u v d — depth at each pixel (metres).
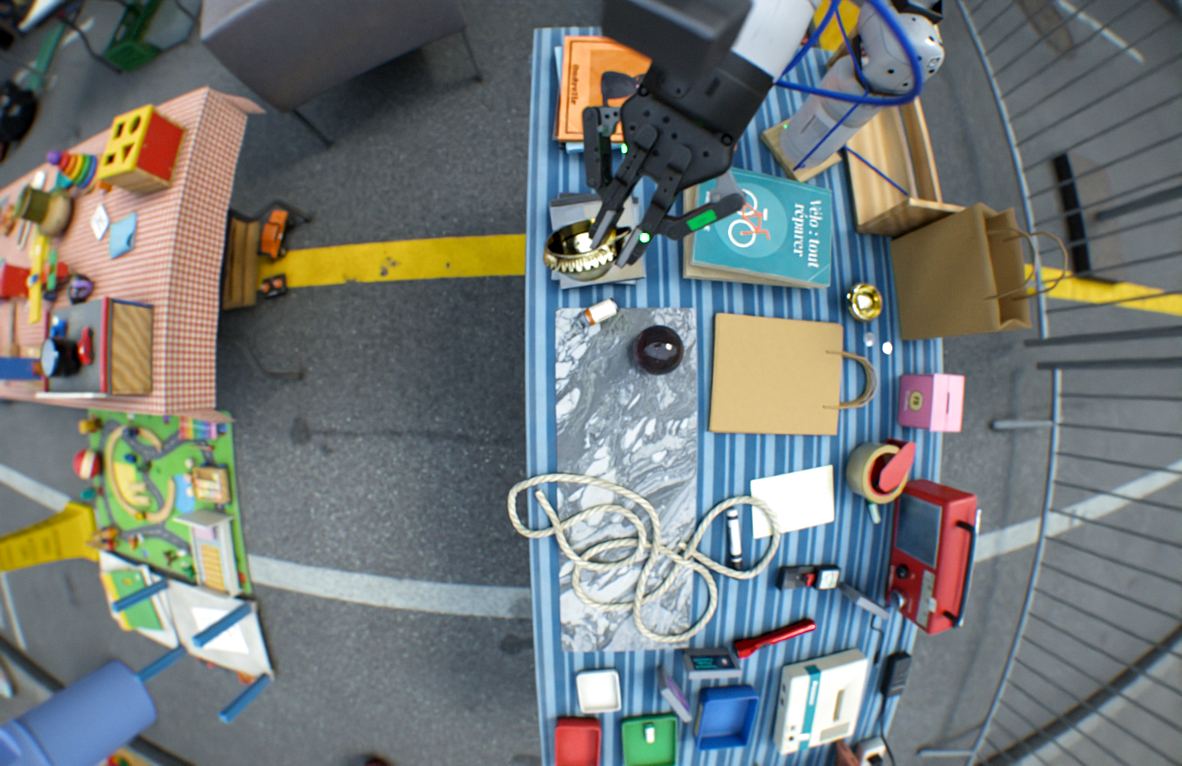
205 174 0.730
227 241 0.993
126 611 1.269
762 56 0.196
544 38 0.674
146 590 1.176
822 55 0.675
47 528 1.087
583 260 0.313
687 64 0.126
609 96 0.628
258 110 0.846
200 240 0.743
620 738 0.630
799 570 0.635
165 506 1.354
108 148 0.549
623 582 0.640
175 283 0.683
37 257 0.584
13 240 0.667
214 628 1.088
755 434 0.650
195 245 0.730
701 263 0.596
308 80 1.041
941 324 0.546
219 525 1.291
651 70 0.228
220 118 0.740
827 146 0.566
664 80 0.220
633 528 0.644
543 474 0.648
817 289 0.658
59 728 0.743
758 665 0.635
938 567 0.509
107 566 1.312
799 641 0.636
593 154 0.284
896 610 0.637
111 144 0.549
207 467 1.336
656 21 0.117
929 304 0.574
